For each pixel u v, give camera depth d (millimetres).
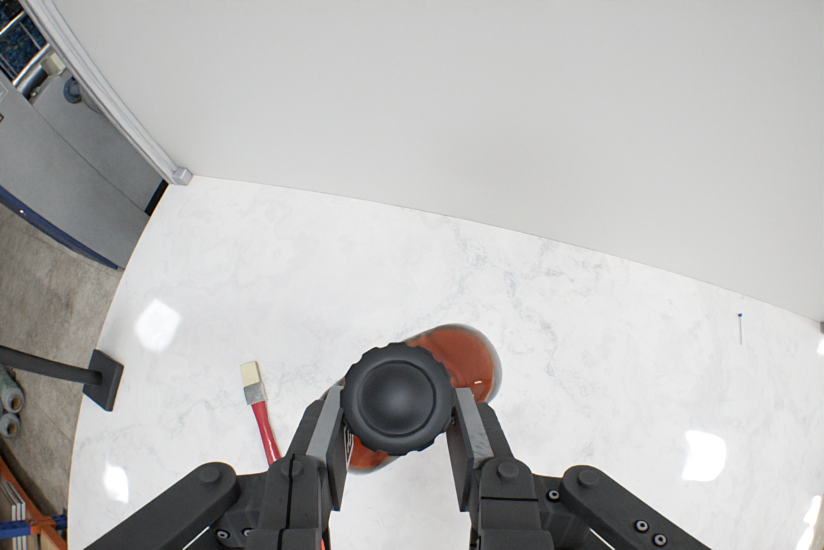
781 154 138
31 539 477
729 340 292
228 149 315
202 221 356
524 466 69
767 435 244
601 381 285
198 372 290
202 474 56
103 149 859
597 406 276
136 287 325
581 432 268
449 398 85
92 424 261
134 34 167
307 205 358
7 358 144
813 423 236
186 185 376
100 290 1099
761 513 207
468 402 99
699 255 278
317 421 91
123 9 141
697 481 238
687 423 263
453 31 159
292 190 367
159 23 161
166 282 327
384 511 247
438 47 171
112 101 238
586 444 264
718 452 247
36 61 442
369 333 306
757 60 98
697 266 297
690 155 181
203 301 318
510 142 231
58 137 643
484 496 60
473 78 187
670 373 283
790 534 181
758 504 213
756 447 241
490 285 322
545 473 256
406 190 324
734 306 307
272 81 218
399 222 348
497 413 278
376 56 186
